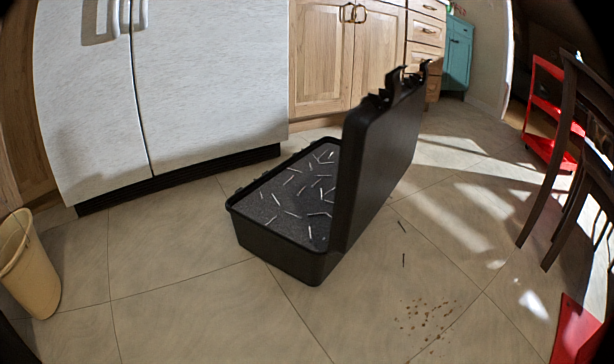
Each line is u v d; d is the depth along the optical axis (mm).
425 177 1068
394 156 578
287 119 1013
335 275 692
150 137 794
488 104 2002
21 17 242
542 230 766
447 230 813
